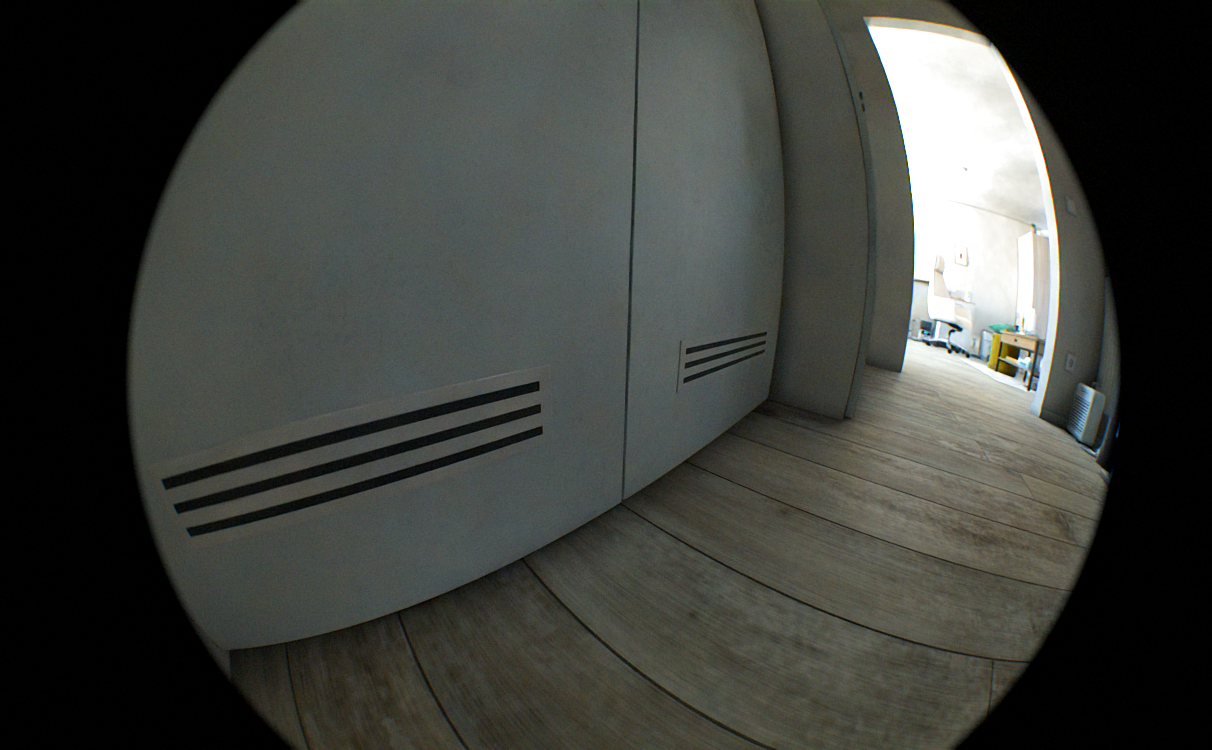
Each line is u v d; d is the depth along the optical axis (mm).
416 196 115
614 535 278
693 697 117
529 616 180
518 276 174
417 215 119
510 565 228
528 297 183
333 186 79
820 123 398
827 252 491
